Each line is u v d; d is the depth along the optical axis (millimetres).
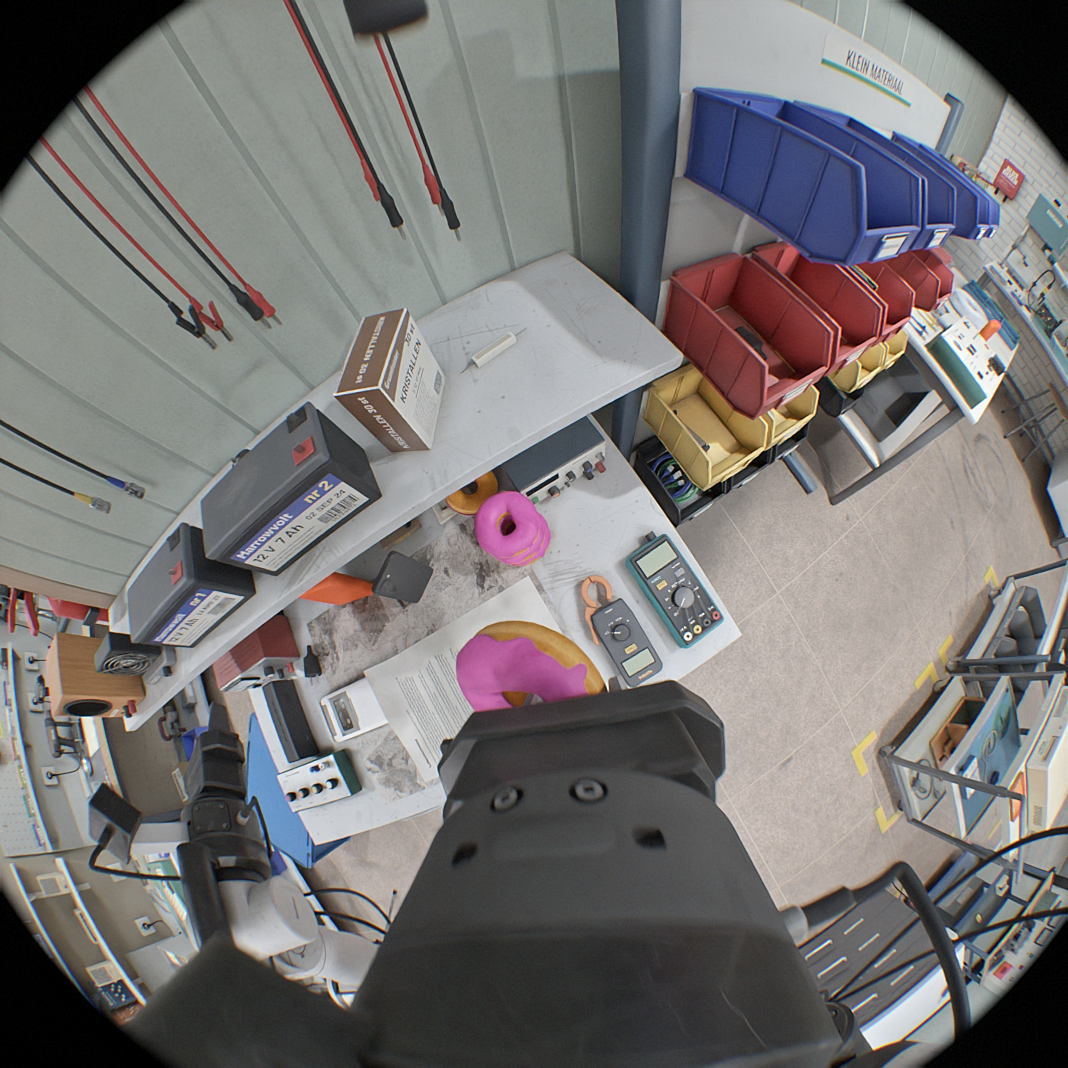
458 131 206
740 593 1332
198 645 321
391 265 310
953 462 1292
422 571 621
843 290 383
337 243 255
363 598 668
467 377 352
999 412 1286
